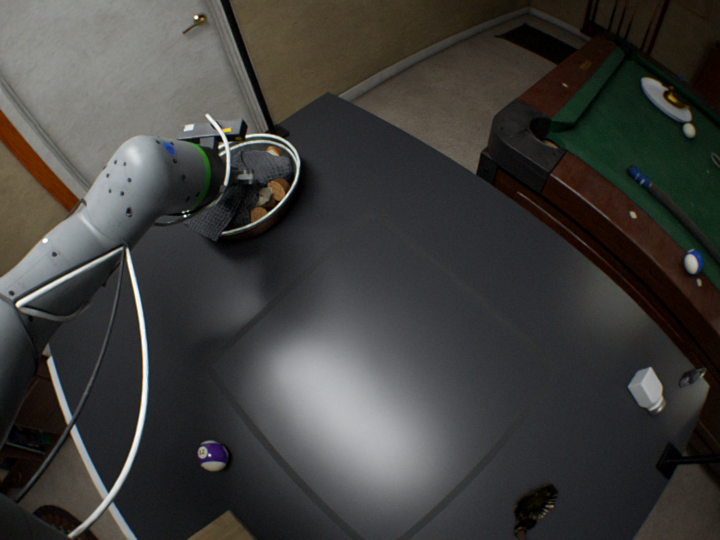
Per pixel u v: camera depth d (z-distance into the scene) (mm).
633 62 961
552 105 759
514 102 767
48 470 1150
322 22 1493
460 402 534
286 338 621
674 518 721
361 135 833
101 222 336
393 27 1828
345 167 788
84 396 213
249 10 1187
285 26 1376
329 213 734
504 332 577
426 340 590
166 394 592
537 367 539
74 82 889
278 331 629
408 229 694
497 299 606
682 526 682
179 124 1440
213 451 489
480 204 702
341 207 737
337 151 816
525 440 485
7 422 148
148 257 748
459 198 714
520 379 535
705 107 762
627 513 364
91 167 1204
